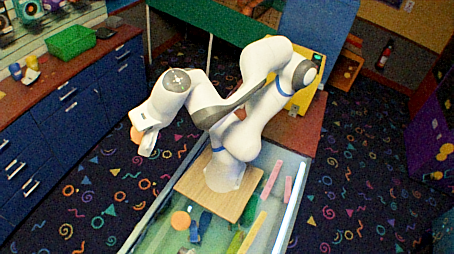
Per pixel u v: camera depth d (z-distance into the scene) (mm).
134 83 2365
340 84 3386
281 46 750
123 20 2486
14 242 1449
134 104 2511
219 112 632
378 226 2007
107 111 2130
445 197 2311
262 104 863
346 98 3362
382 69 3573
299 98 1454
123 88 2228
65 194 1831
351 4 1363
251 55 718
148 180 2072
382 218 2070
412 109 3239
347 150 2645
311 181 2294
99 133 2132
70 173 1976
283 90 878
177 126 2556
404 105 3522
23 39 1468
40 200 1716
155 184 2056
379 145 2777
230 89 3107
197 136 2500
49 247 1504
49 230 1593
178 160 2265
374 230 1975
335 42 1566
